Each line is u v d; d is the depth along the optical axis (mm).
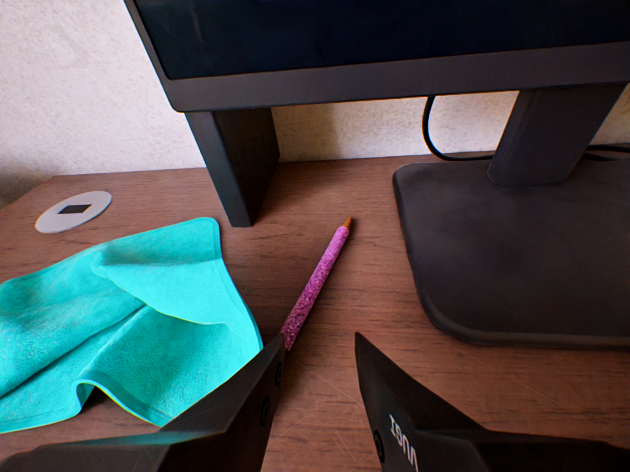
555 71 124
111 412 145
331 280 197
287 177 314
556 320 147
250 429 73
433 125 324
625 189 224
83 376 128
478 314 154
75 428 141
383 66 129
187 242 239
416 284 179
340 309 179
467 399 134
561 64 122
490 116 313
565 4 109
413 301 178
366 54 127
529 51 120
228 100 146
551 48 119
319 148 352
